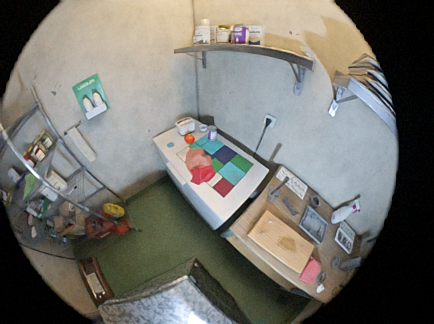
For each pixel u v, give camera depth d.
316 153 0.504
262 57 0.510
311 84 0.368
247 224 0.527
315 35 0.181
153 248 1.037
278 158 0.799
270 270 0.615
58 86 0.339
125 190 1.302
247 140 1.001
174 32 0.653
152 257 0.952
